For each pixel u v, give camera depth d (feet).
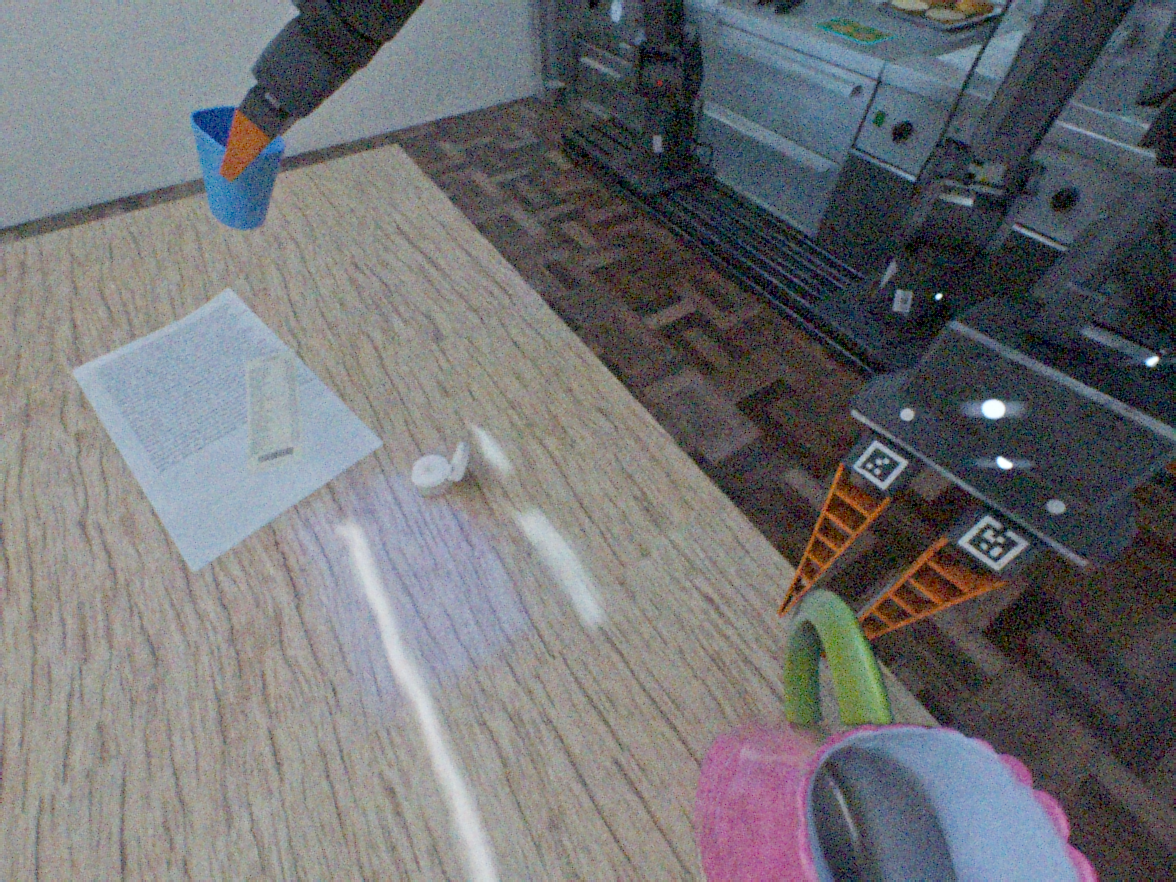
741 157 5.632
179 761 1.218
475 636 1.392
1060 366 0.494
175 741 1.243
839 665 0.780
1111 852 1.118
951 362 0.546
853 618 0.803
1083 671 1.340
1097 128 3.296
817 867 0.629
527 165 3.030
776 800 0.811
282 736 1.249
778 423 1.845
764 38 4.820
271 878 1.090
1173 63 0.572
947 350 0.546
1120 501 0.635
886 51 4.179
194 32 2.532
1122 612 1.433
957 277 1.779
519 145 3.189
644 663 1.350
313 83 1.239
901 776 0.873
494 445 1.782
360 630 1.402
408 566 1.513
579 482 1.690
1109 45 4.146
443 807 1.164
